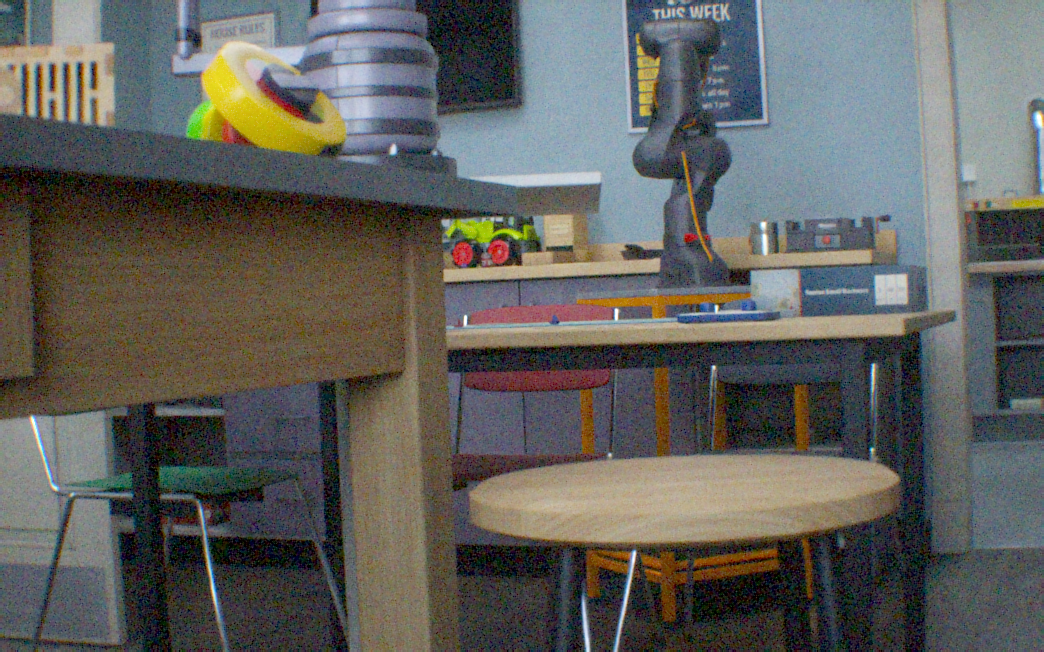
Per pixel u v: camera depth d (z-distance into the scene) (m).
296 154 1.060
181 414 4.927
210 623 3.963
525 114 5.003
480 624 3.875
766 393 4.728
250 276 1.118
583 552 1.068
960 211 4.518
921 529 3.097
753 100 4.721
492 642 3.656
